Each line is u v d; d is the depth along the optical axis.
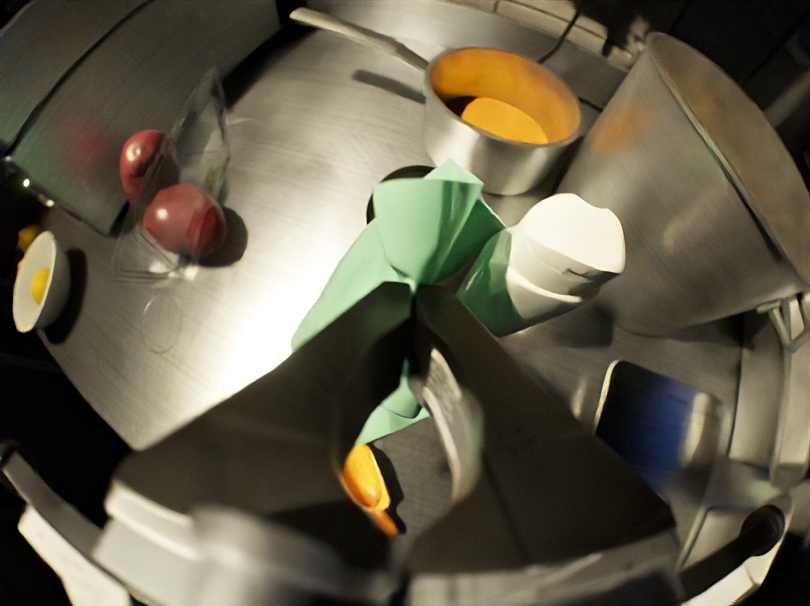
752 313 0.258
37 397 0.701
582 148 0.239
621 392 0.234
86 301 0.254
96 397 0.224
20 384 0.637
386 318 0.075
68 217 0.286
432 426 0.244
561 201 0.112
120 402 0.227
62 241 0.275
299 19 0.231
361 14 0.364
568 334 0.270
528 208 0.306
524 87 0.303
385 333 0.070
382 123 0.331
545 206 0.116
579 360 0.263
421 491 0.227
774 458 0.138
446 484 0.230
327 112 0.335
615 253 0.106
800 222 0.125
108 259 0.271
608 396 0.233
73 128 0.156
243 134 0.324
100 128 0.190
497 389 0.055
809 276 0.101
